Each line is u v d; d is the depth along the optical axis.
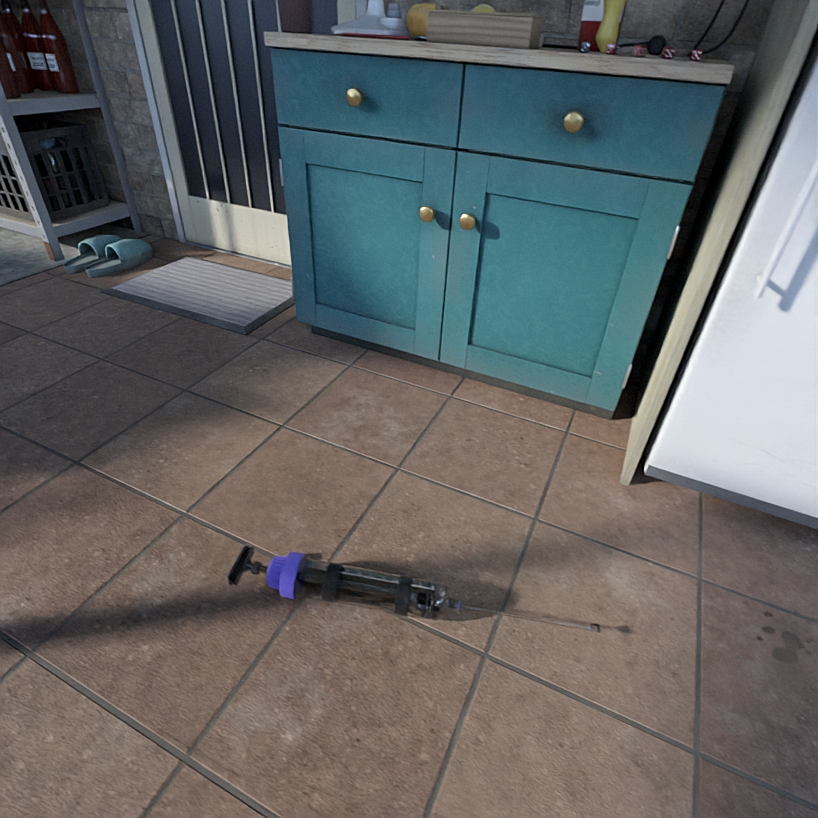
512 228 1.074
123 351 1.429
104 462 1.074
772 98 0.675
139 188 2.083
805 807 0.643
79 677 0.725
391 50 0.970
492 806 0.629
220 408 1.242
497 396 1.343
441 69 0.964
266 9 1.500
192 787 0.628
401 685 0.741
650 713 0.726
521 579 0.896
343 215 1.230
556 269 1.080
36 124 2.026
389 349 1.468
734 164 0.847
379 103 1.047
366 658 0.770
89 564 0.874
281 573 0.806
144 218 2.159
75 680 0.723
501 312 1.187
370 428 1.211
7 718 0.678
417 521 0.990
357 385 1.351
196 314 1.606
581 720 0.714
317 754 0.664
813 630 0.843
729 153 0.972
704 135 0.847
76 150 2.012
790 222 0.704
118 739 0.666
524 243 1.080
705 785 0.658
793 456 0.915
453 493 1.055
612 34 0.920
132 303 1.666
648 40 1.165
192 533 0.939
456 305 1.219
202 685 0.726
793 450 0.909
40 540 0.908
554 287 1.102
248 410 1.242
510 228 1.076
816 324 0.792
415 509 1.015
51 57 1.774
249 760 0.655
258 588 0.855
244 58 1.609
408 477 1.086
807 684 0.770
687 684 0.762
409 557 0.922
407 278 1.247
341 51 1.011
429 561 0.917
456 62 0.949
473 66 0.939
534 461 1.147
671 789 0.653
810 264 0.755
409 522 0.987
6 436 1.123
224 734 0.677
